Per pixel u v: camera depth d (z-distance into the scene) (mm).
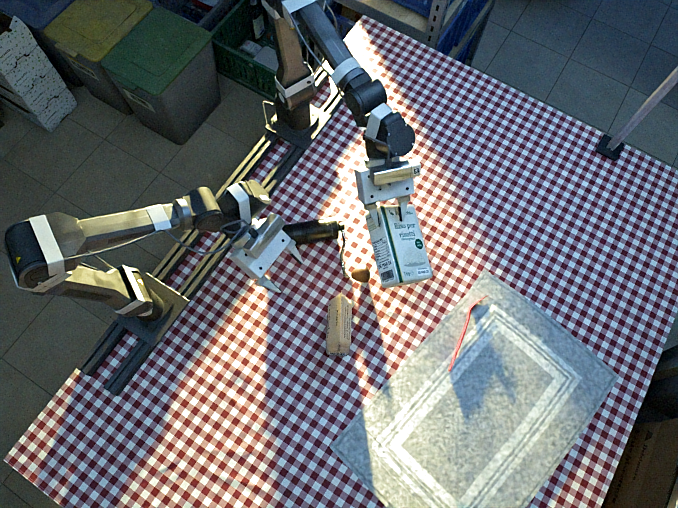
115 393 1089
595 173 1344
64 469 1056
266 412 1107
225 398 1116
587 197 1317
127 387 1119
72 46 2059
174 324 1173
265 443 1084
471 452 1082
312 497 1048
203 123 2420
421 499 1047
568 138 1382
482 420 1106
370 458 1074
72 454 1067
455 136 1376
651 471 1455
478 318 1189
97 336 2042
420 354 1156
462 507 1043
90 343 2031
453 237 1267
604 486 1066
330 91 1421
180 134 2296
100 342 1124
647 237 1279
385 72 1450
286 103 1205
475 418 1108
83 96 2463
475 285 1219
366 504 1045
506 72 2572
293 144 1318
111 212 2242
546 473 1070
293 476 1062
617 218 1297
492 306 1201
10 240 742
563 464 1081
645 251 1265
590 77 2573
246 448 1079
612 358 1166
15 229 744
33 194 2265
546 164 1350
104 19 2110
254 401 1115
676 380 1834
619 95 2536
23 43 2018
